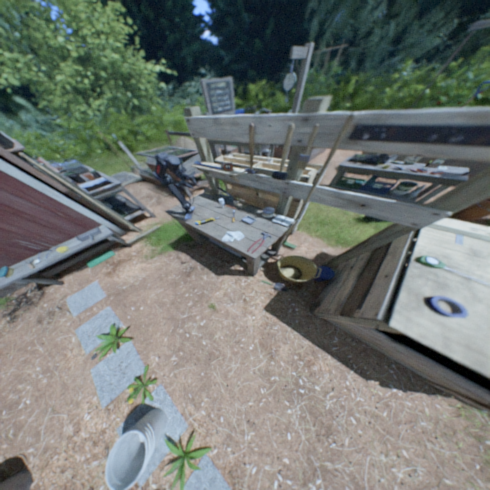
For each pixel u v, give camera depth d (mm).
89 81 4665
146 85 5365
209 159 1271
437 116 432
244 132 826
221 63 7438
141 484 816
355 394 971
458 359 475
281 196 1091
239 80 7967
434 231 843
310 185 860
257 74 7686
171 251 2000
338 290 1157
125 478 743
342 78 6208
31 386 1161
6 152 1222
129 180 3915
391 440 839
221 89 3109
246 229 1078
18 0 3659
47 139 4429
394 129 498
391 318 571
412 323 553
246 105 8423
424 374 919
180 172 727
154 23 6168
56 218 1653
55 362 1257
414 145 503
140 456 846
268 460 832
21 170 1403
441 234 824
